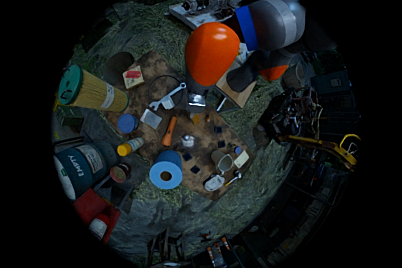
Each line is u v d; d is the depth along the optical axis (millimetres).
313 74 3635
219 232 1847
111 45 893
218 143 664
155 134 547
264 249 1393
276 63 332
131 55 650
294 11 56
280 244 1732
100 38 750
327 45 77
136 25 981
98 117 977
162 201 1362
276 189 2431
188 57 177
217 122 667
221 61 168
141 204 1235
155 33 1136
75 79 111
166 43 1226
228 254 1766
